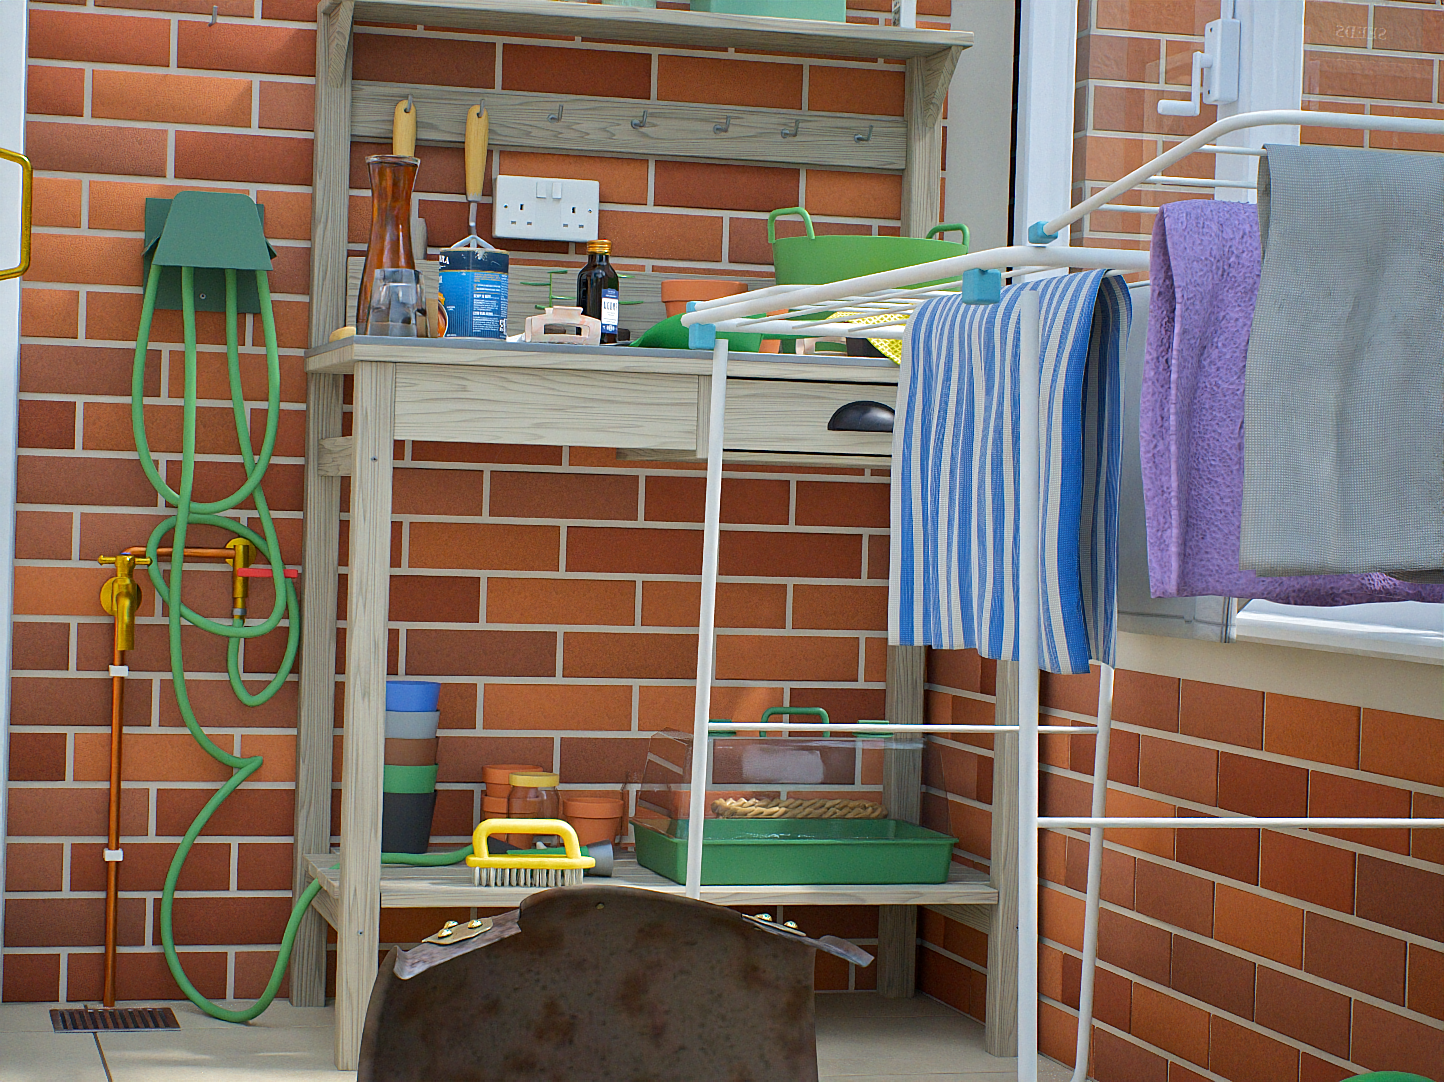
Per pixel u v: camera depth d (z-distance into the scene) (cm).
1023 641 240.1
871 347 382.9
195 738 403.3
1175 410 222.1
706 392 374.2
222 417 407.8
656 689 424.6
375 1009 204.9
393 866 391.0
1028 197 433.4
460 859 394.3
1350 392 209.1
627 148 419.1
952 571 276.8
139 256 404.4
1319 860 313.2
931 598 281.3
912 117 427.9
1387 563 209.2
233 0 406.9
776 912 430.1
